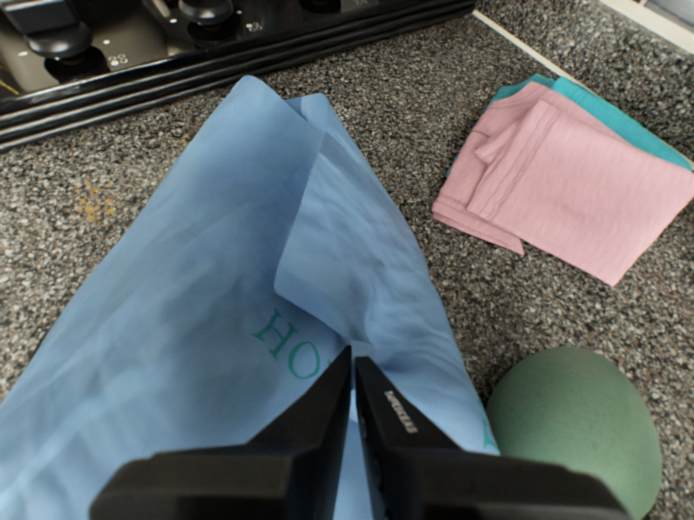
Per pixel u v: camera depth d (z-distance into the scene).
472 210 0.213
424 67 0.297
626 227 0.198
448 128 0.260
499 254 0.206
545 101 0.247
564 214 0.204
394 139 0.249
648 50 0.250
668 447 0.160
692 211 0.236
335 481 0.086
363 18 0.274
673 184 0.202
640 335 0.187
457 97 0.280
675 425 0.165
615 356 0.180
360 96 0.271
